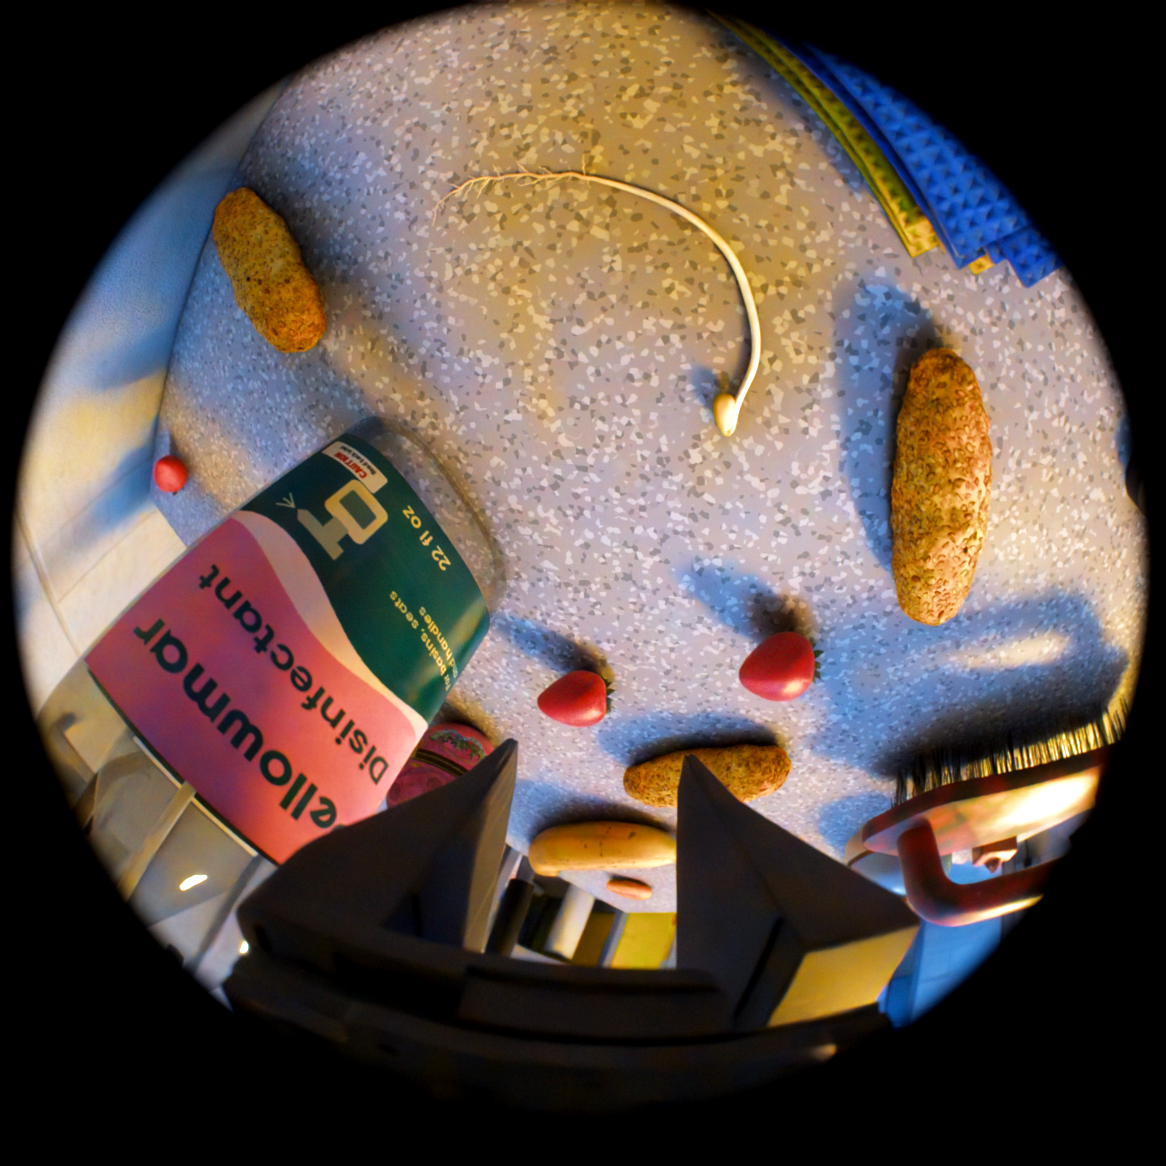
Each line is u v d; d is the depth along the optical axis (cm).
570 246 12.1
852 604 15.6
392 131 10.7
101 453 18.8
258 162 11.8
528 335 14.0
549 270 12.7
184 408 21.0
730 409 12.8
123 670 7.4
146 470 25.6
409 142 10.9
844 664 17.1
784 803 23.3
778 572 15.9
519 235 12.2
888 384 11.4
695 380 13.3
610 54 8.0
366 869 5.7
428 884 5.9
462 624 16.5
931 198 6.0
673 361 13.2
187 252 14.2
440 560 16.0
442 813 7.9
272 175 12.2
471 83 9.3
